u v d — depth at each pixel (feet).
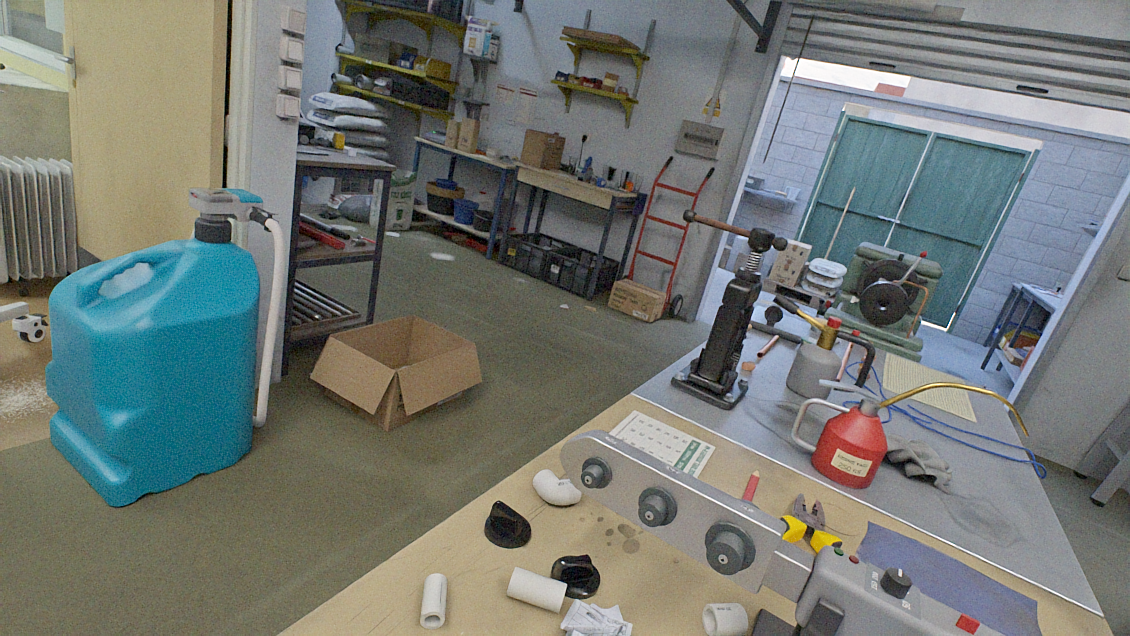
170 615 4.252
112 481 4.954
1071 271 19.193
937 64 11.161
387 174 7.962
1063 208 19.020
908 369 5.007
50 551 4.504
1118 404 10.860
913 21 11.218
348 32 17.841
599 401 9.229
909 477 3.063
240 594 4.546
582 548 1.959
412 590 1.634
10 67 9.201
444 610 1.541
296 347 7.714
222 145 6.231
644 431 2.829
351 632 1.469
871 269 7.245
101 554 4.585
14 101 7.865
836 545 2.206
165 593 4.404
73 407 5.066
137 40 6.494
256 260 6.647
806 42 12.228
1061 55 10.224
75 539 4.656
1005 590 2.308
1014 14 10.148
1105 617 7.000
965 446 3.671
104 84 7.043
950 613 1.403
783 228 23.565
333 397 7.435
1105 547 8.670
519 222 17.074
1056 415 11.368
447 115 17.472
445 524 1.911
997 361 18.873
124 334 4.616
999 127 19.487
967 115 19.875
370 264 12.934
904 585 1.392
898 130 21.065
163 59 6.296
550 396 8.987
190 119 6.234
